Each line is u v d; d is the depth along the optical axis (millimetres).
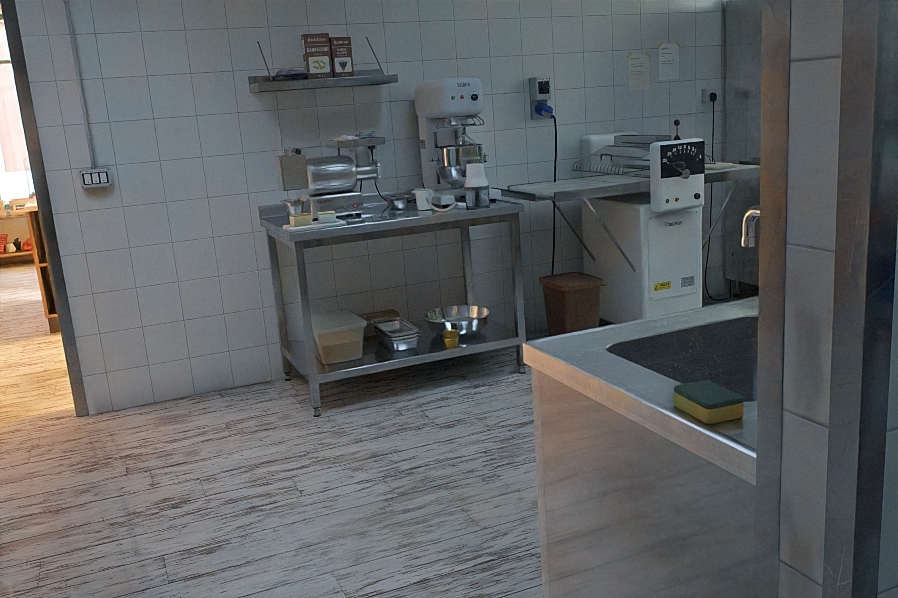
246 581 2585
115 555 2796
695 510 1265
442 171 4251
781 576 1053
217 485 3275
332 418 3897
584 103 4943
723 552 1218
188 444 3709
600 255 4863
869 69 820
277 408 4081
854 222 865
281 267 4420
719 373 1781
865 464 916
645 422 1343
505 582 2480
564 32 4806
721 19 5210
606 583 1553
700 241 4616
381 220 3890
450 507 2963
